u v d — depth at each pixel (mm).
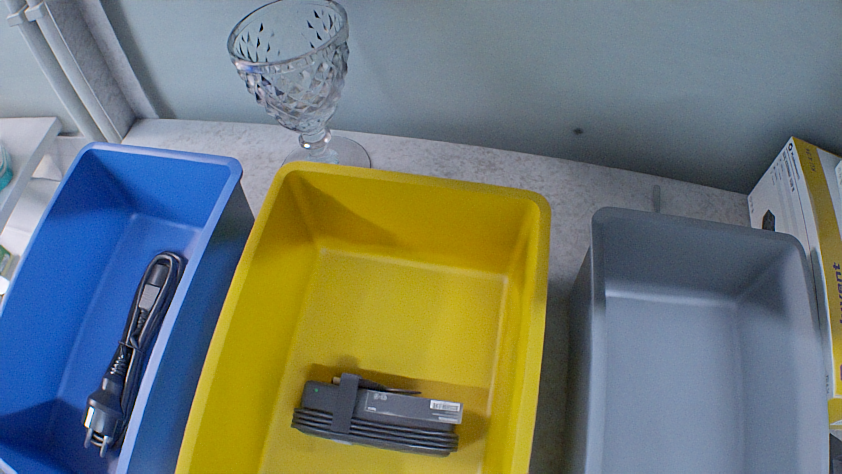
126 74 428
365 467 305
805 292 262
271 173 439
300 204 340
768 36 288
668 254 317
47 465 251
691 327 352
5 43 403
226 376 255
